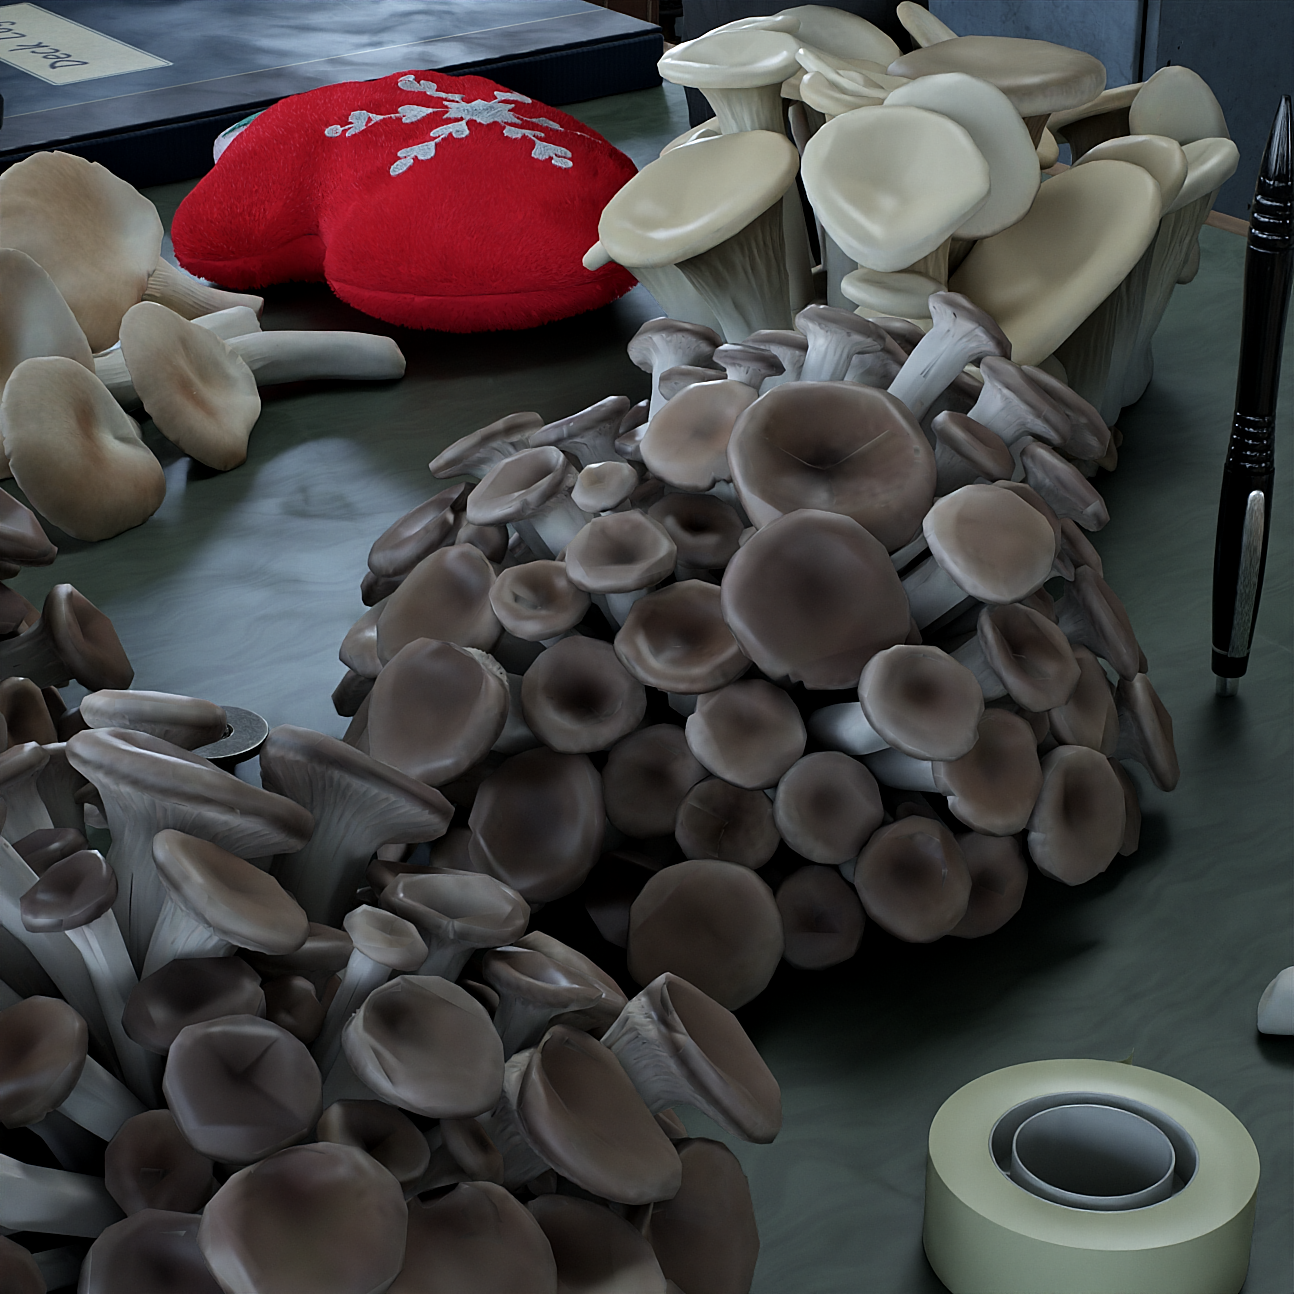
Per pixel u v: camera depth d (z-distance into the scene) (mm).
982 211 764
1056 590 752
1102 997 583
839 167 755
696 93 1041
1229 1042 569
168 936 454
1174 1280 485
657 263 779
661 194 804
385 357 871
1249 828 644
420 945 457
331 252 898
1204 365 897
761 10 985
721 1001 568
